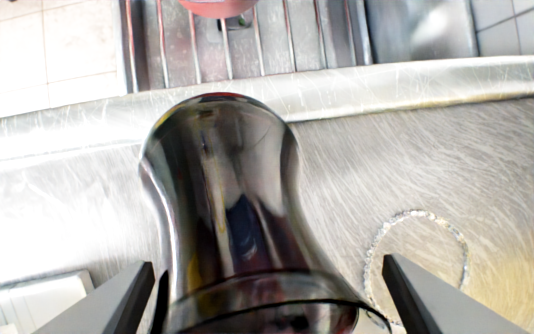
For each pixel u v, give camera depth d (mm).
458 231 190
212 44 978
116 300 79
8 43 1012
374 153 186
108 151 178
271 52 989
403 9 627
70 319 71
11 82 1022
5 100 1024
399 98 177
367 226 188
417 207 189
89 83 1039
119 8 773
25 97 1028
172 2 962
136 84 799
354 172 186
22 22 1010
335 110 176
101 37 1031
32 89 1028
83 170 178
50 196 177
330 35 993
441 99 179
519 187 193
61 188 178
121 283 85
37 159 176
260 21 980
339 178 186
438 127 187
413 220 190
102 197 179
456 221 192
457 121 188
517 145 191
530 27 360
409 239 190
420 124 187
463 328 65
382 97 176
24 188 176
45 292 167
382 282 191
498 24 413
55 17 1017
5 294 166
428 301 74
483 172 191
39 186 177
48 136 168
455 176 190
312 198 186
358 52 839
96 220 180
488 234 193
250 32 980
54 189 177
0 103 1023
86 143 169
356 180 186
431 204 190
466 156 189
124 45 788
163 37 796
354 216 188
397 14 654
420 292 78
